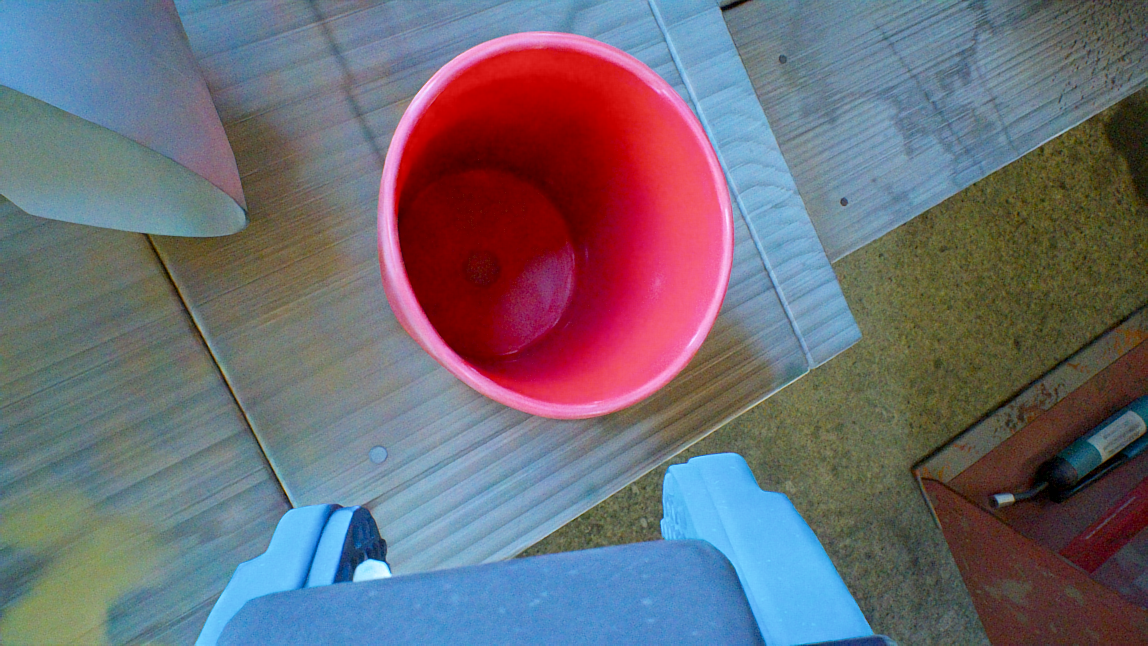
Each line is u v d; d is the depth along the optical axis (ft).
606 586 0.171
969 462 5.339
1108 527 5.542
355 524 0.389
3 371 0.922
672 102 0.865
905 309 5.296
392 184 0.761
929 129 2.115
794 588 0.308
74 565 0.936
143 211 0.914
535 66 0.853
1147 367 5.925
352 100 1.066
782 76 1.970
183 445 0.979
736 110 1.264
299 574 0.345
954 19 2.162
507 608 0.167
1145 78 2.392
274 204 1.027
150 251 0.978
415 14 1.100
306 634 0.166
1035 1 2.263
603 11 1.195
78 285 0.951
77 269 0.951
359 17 1.074
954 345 5.417
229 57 1.018
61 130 0.905
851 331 1.316
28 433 0.927
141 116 0.573
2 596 0.913
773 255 1.273
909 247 5.333
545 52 0.831
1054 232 5.771
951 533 5.191
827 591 0.306
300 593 0.179
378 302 1.064
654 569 0.174
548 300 1.115
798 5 1.995
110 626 0.945
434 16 1.108
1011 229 5.637
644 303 0.972
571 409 0.810
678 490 0.387
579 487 1.145
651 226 0.982
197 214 0.872
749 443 4.855
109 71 0.558
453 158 1.039
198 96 0.665
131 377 0.964
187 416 0.982
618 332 0.981
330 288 1.044
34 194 0.932
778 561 0.322
